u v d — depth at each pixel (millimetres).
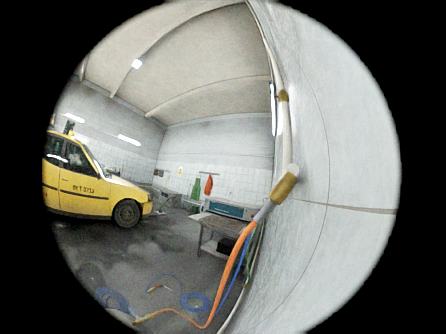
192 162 4546
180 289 691
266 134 3491
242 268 1291
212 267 1255
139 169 4791
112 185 1278
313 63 56
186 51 1491
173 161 5069
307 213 127
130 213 1640
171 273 918
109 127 2877
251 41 1100
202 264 1288
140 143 4633
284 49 143
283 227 275
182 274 964
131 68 1556
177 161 4946
